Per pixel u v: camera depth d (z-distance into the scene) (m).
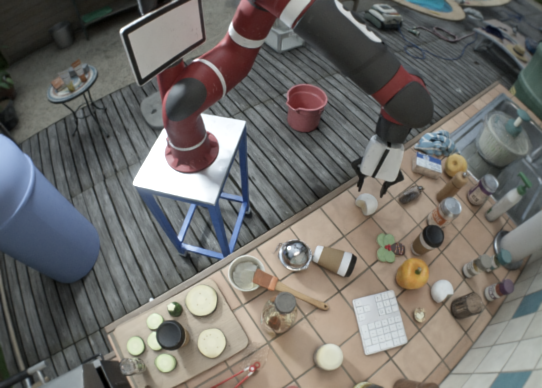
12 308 1.419
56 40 2.860
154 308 0.669
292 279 0.738
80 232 1.465
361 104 2.411
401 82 0.448
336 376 0.611
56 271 1.373
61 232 1.286
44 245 1.191
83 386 0.488
